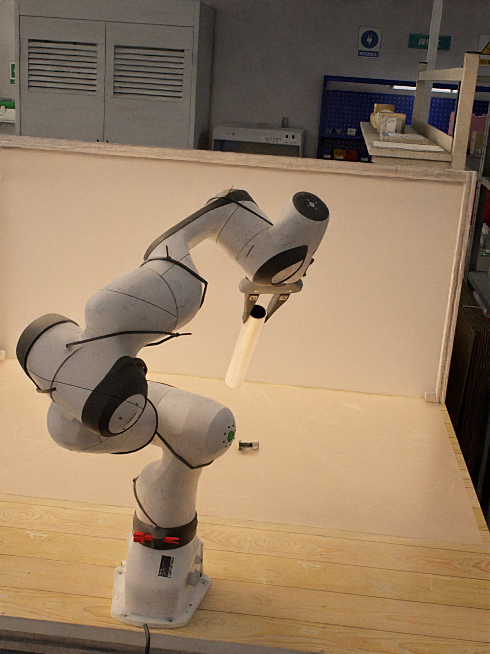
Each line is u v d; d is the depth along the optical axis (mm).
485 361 2916
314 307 2641
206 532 1821
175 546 1553
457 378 3051
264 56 7675
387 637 1519
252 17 7595
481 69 7508
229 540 1796
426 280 2585
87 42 7049
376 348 2658
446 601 1638
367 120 7686
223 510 1915
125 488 1982
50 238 2658
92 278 2681
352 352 2669
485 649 1506
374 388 2695
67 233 2649
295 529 1858
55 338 1231
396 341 2646
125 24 6977
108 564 1680
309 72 7671
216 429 1467
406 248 2564
